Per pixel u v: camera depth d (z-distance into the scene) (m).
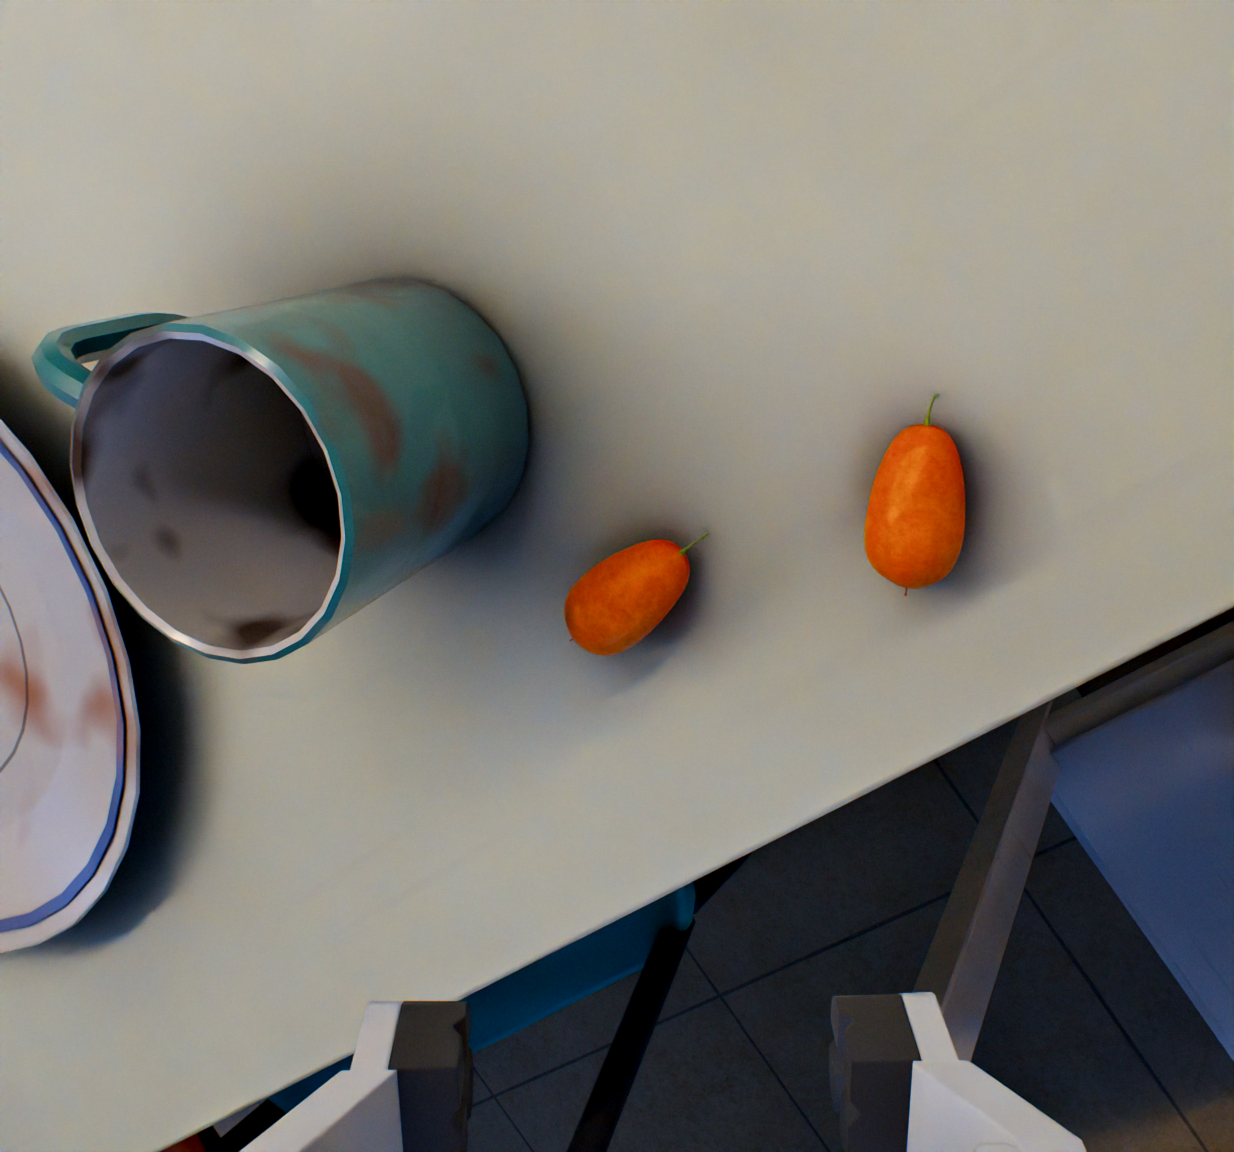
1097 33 0.306
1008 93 0.317
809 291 0.349
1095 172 0.314
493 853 0.447
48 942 0.555
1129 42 0.304
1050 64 0.311
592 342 0.378
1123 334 0.322
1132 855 0.996
